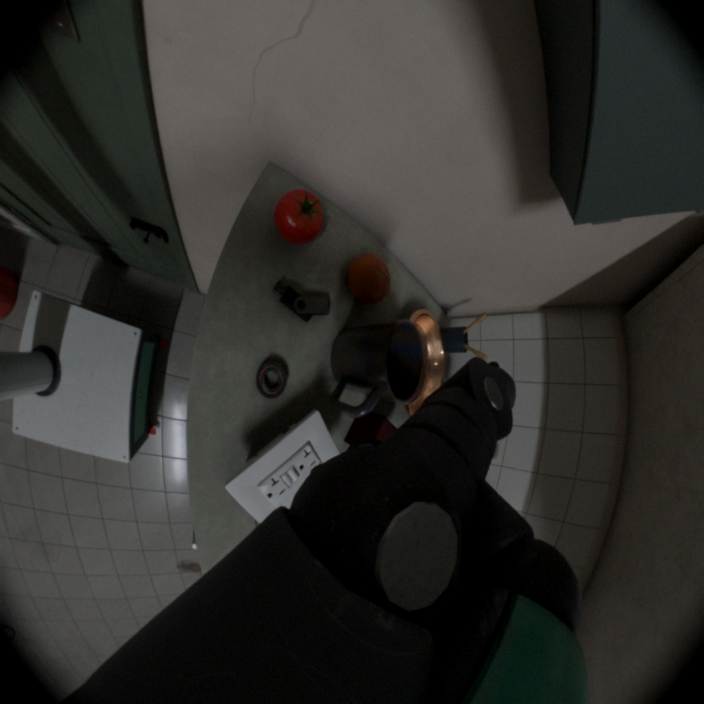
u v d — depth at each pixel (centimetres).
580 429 20.6
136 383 33.8
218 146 12.5
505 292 34.9
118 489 28.2
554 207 11.9
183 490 54.5
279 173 16.4
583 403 21.2
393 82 7.7
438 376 40.1
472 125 9.3
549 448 25.8
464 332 40.5
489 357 44.1
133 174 10.0
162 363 55.0
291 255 18.7
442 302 50.1
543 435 27.9
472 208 19.1
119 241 24.2
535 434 29.6
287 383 18.7
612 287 14.2
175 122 7.2
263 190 15.4
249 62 5.0
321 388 21.8
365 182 20.1
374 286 21.7
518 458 31.4
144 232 23.9
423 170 16.4
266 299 17.0
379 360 16.2
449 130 10.7
